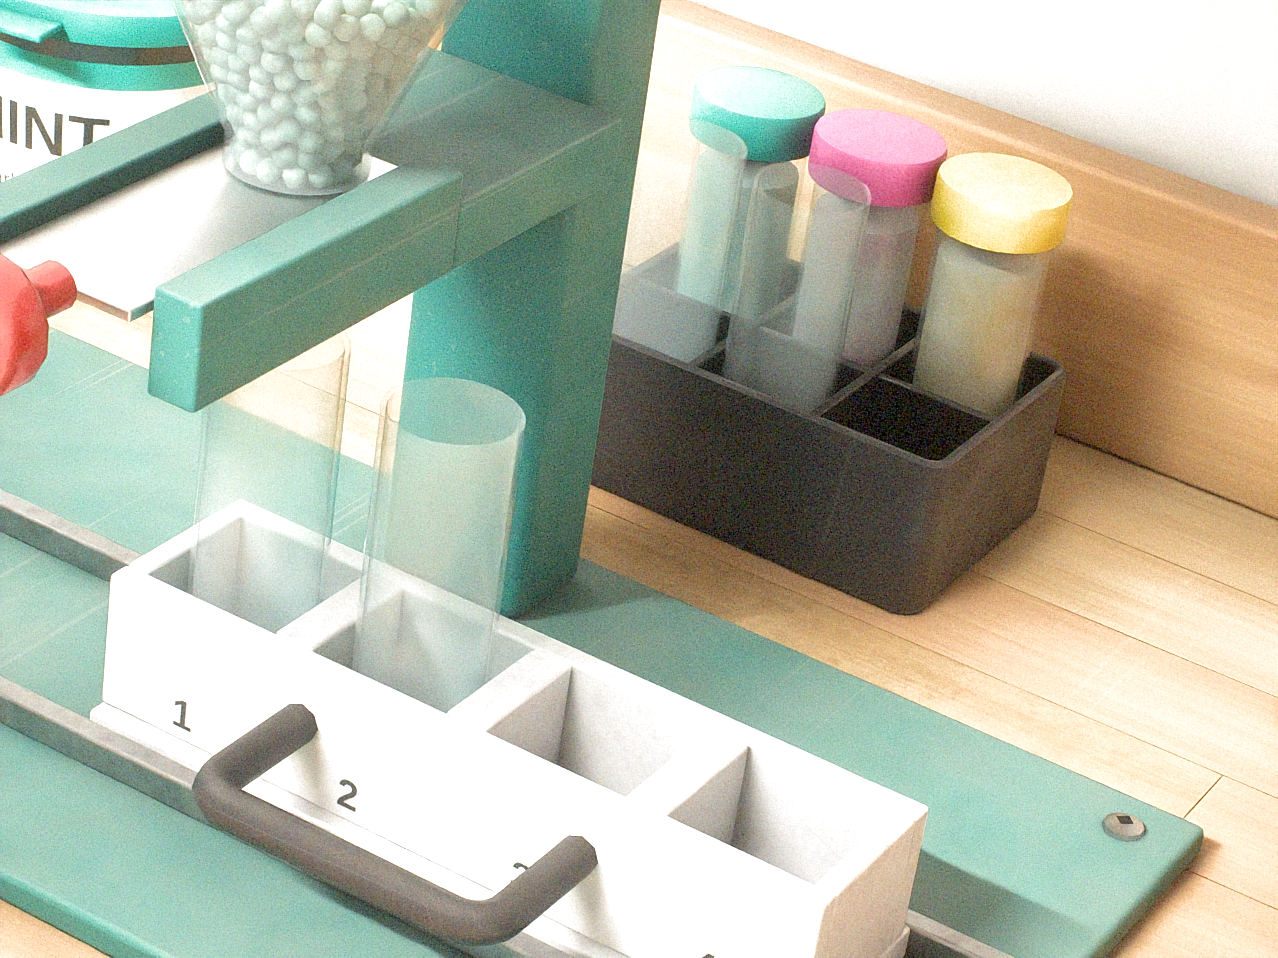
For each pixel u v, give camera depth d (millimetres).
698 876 686
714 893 686
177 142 699
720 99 892
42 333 625
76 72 947
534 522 816
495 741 707
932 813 781
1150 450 954
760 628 856
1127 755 828
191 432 887
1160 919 771
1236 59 923
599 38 756
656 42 991
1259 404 931
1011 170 878
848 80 964
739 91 899
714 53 982
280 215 684
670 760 710
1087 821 787
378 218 681
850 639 857
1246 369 930
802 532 875
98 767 750
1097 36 942
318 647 730
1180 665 868
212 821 697
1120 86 944
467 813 713
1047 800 792
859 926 696
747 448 874
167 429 886
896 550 862
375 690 717
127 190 684
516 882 683
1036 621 877
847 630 861
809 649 850
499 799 707
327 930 714
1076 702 846
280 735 717
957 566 882
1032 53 954
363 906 722
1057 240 870
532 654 738
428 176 700
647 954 701
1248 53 921
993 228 861
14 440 871
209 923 710
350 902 723
